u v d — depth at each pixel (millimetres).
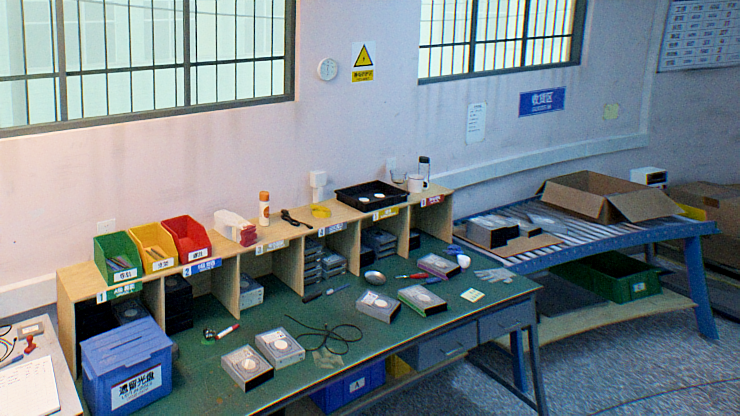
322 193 3015
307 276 2712
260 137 2809
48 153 2256
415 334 2346
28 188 2231
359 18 3068
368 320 2437
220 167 2703
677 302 3897
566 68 4208
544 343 3277
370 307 2469
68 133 2288
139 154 2467
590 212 3647
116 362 1879
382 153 3293
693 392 3494
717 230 3907
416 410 2971
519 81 3933
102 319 2166
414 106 3392
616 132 4635
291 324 2408
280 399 1977
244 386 2005
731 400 3522
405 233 2997
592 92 4415
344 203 2955
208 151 2656
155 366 1948
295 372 2107
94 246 2304
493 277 2818
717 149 5254
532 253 3204
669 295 3958
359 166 3205
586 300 3726
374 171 3275
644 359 3640
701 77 5039
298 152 2953
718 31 4999
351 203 2905
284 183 2927
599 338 3732
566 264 3922
